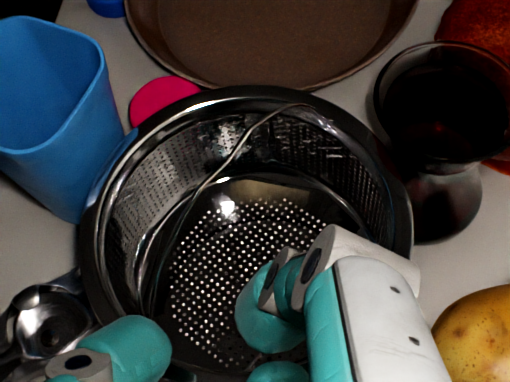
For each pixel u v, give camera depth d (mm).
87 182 304
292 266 166
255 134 323
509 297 252
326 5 401
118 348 205
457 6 324
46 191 302
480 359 239
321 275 136
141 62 400
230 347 316
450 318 258
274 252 336
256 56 387
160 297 331
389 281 128
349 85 379
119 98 390
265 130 318
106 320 254
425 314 315
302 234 339
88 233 271
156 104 350
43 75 321
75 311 317
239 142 224
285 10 402
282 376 210
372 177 282
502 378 234
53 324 317
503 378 234
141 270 338
